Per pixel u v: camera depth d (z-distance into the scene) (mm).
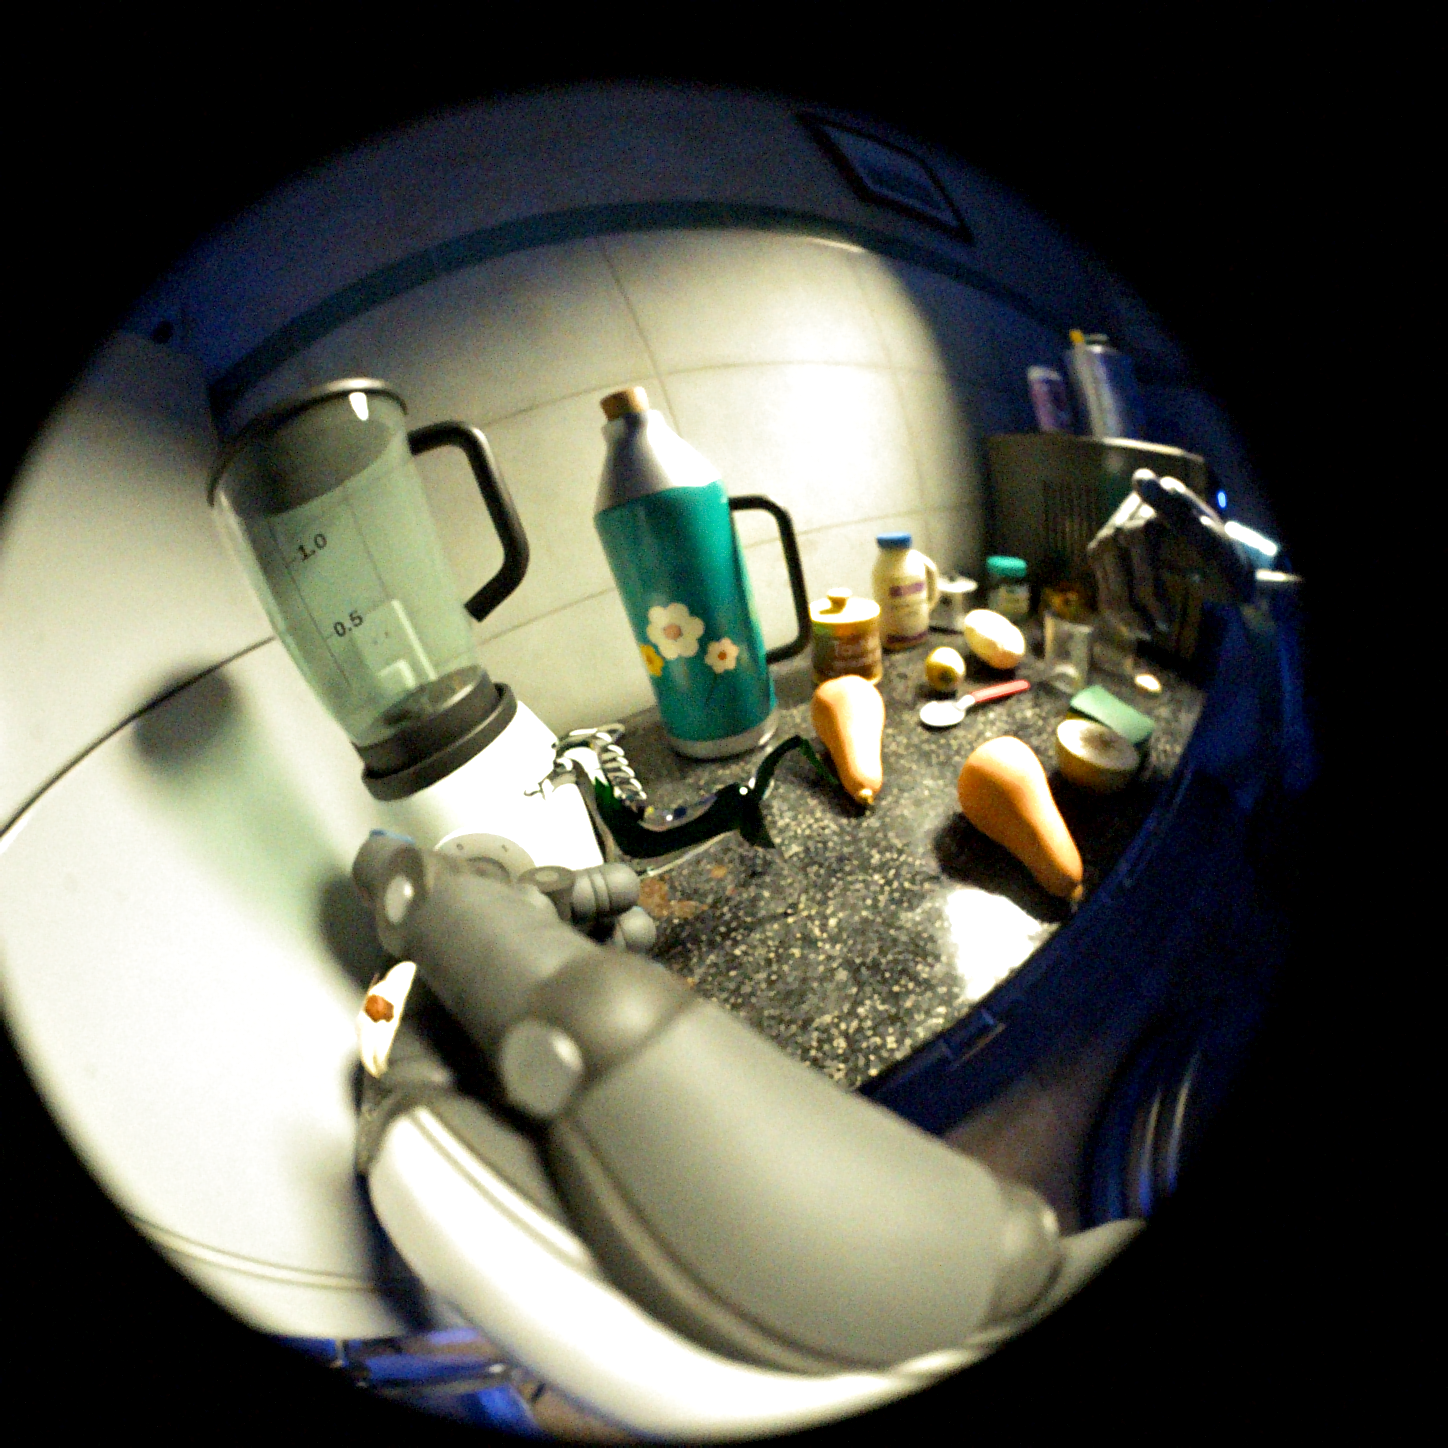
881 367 363
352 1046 252
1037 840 168
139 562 139
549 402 351
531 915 67
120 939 91
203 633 227
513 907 67
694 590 312
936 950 181
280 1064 171
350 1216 122
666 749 449
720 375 362
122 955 88
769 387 376
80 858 77
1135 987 401
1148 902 516
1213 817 450
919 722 344
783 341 340
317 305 182
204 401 166
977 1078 524
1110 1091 265
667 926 266
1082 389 179
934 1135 472
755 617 351
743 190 176
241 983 177
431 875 70
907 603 428
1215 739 479
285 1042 188
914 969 179
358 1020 194
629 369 345
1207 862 401
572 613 485
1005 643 325
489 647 481
